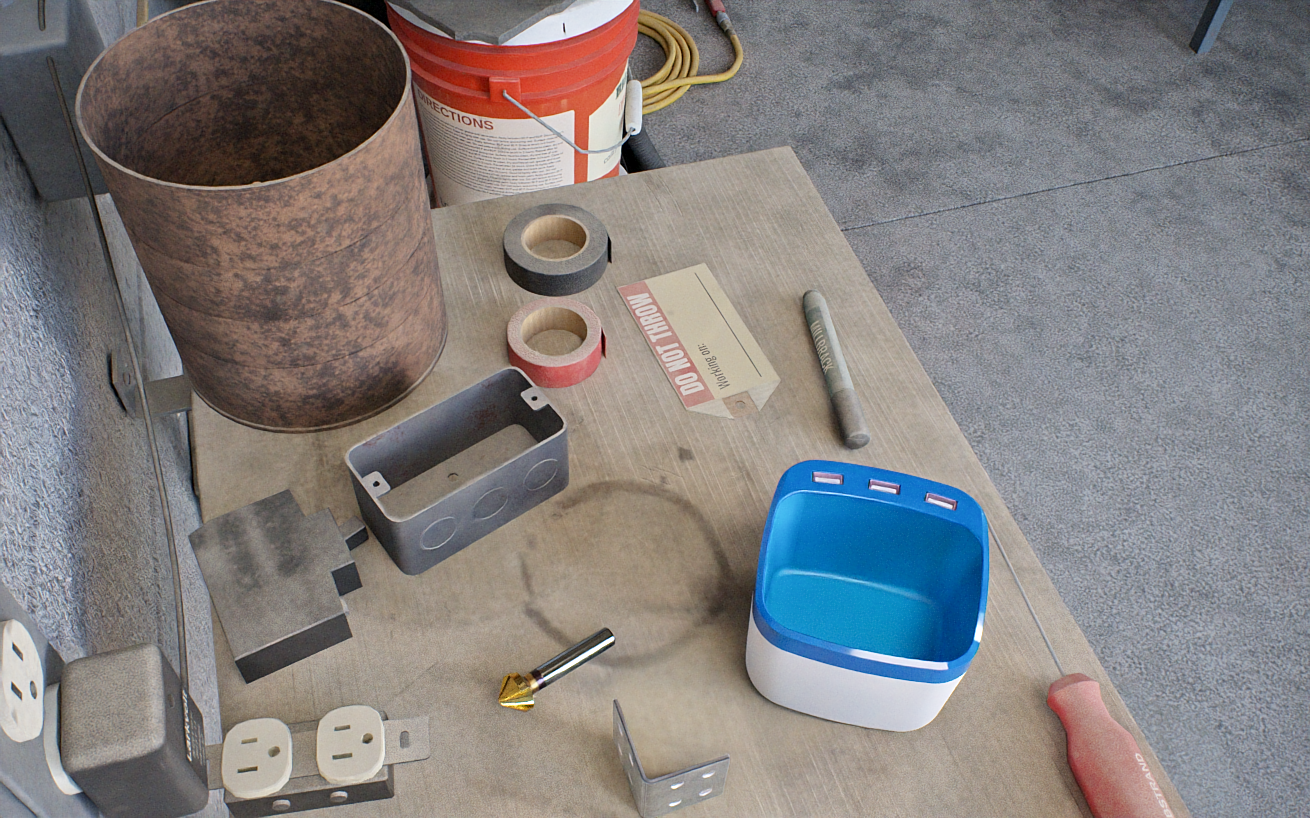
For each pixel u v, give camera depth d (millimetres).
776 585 566
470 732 532
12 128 626
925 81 2373
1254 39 2501
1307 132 2304
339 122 653
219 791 788
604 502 612
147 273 577
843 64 2401
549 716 537
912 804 517
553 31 1202
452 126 1327
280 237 529
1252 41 2496
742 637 566
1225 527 1710
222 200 507
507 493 583
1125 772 499
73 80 616
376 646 557
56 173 654
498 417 629
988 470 1763
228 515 571
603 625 567
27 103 618
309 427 633
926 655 545
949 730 539
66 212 726
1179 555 1677
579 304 675
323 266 551
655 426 645
